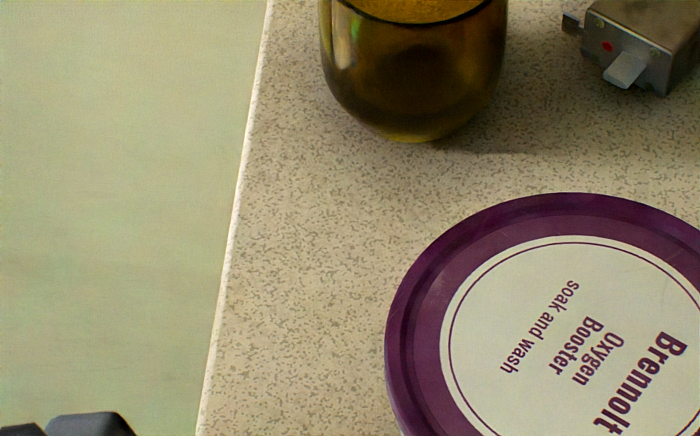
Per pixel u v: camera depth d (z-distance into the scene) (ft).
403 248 2.803
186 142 3.679
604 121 2.940
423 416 2.106
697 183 2.872
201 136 3.662
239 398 2.658
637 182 2.873
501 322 2.177
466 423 2.102
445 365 2.144
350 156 2.900
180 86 3.559
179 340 4.186
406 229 2.823
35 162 3.765
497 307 2.189
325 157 2.899
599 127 2.933
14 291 4.101
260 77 2.991
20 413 4.469
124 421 1.318
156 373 4.292
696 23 2.925
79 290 4.077
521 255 2.230
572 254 2.231
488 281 2.209
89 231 3.918
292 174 2.881
